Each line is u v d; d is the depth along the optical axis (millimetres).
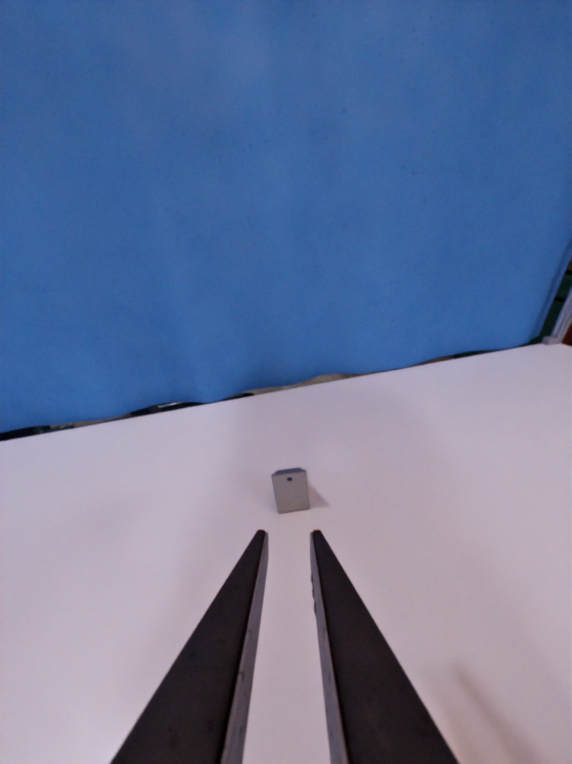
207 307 494
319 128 409
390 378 596
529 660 206
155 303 482
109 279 457
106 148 371
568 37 410
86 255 434
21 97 338
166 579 281
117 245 434
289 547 297
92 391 531
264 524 324
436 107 408
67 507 374
